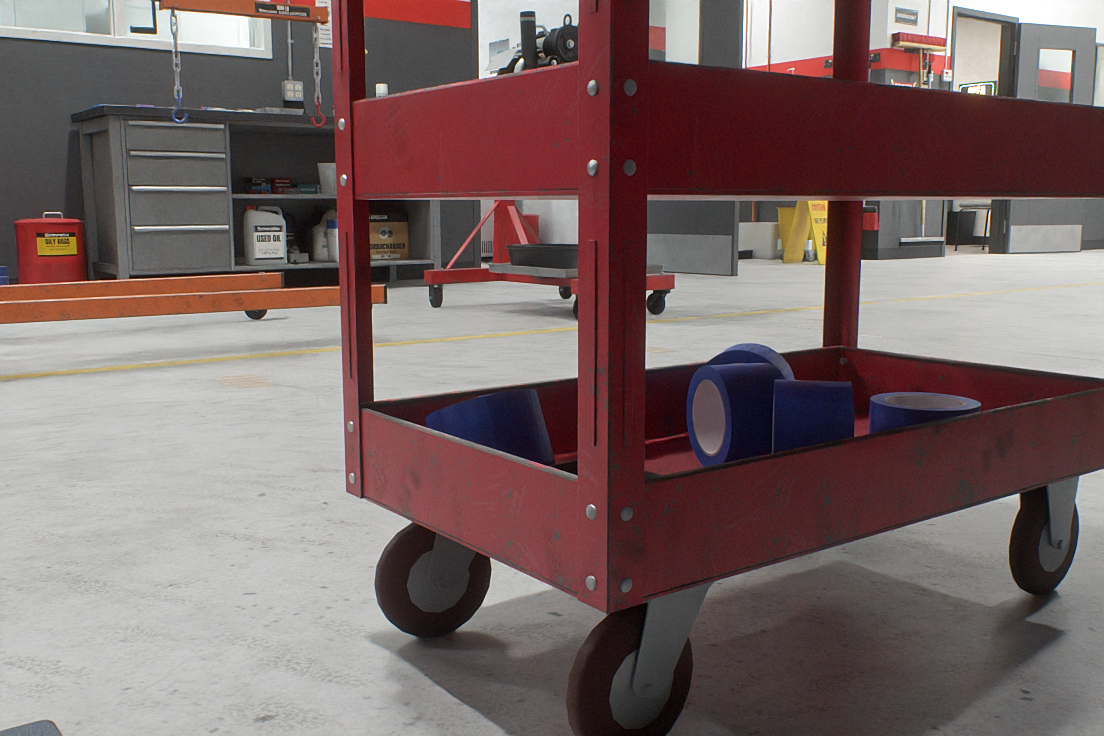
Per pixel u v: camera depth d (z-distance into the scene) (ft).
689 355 10.458
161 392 8.437
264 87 19.445
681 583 2.616
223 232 17.318
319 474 5.821
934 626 3.688
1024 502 3.891
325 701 3.140
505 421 3.245
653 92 2.382
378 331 12.574
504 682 3.263
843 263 4.887
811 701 3.131
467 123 2.772
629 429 2.439
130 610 3.857
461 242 22.289
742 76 2.539
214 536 4.725
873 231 28.972
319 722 3.012
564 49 13.496
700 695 3.172
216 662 3.413
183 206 16.894
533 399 3.349
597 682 2.664
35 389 8.595
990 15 30.638
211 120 16.995
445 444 3.008
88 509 5.156
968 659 3.418
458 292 18.353
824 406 3.273
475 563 3.617
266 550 4.529
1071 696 3.158
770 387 3.656
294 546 4.582
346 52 3.260
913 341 11.494
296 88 19.615
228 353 10.700
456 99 2.804
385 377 9.153
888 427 3.684
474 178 2.769
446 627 3.600
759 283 20.307
